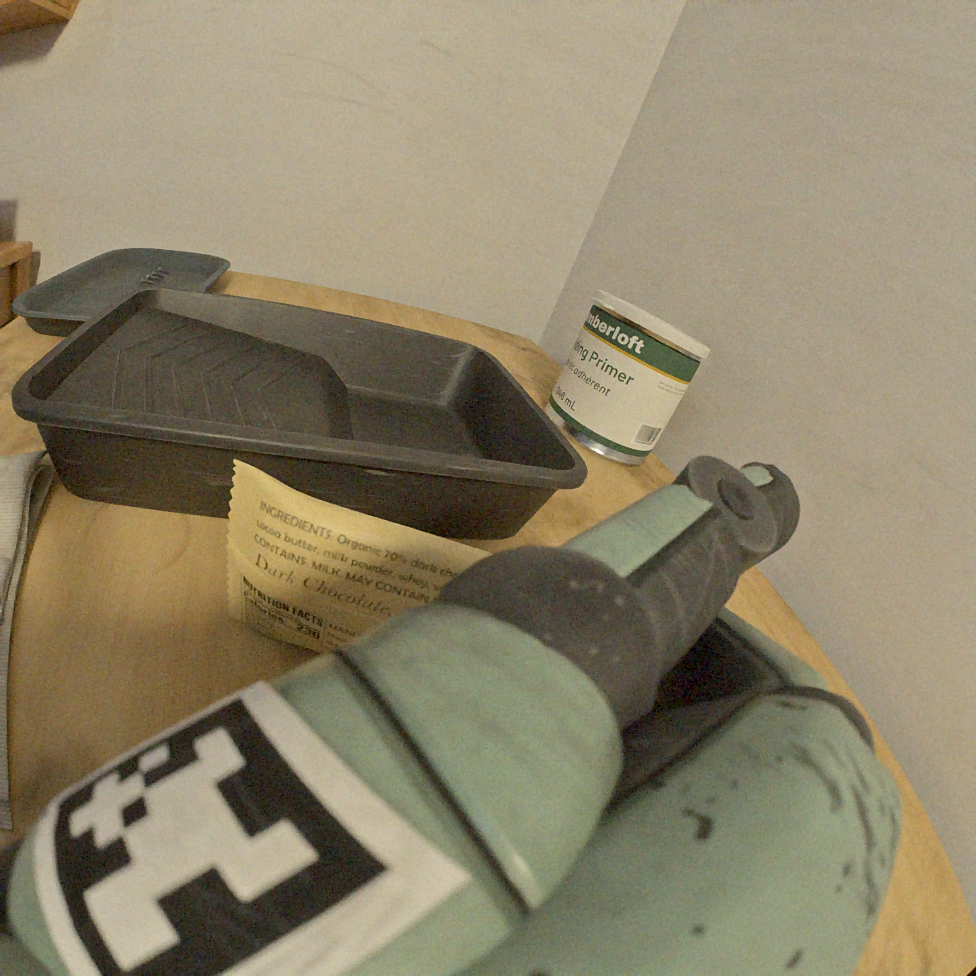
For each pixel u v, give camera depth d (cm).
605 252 57.7
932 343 19.1
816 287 29.1
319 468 15.6
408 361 30.1
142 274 36.4
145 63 26.7
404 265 57.9
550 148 51.9
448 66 40.9
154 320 20.4
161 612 11.8
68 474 12.2
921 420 20.4
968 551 15.8
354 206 50.5
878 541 23.3
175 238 44.2
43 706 7.0
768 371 34.5
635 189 51.7
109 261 33.9
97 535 12.6
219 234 46.4
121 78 26.4
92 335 15.2
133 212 39.4
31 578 9.7
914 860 7.5
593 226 60.4
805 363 30.7
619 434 35.1
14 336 19.2
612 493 31.6
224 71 32.4
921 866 6.9
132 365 16.2
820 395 29.3
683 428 43.9
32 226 32.4
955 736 12.4
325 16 31.7
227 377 19.8
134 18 20.9
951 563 17.0
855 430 26.1
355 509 17.7
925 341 19.7
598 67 44.2
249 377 20.9
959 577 16.1
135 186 37.3
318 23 32.2
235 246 48.3
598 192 57.9
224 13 26.5
